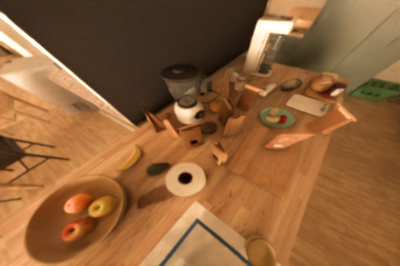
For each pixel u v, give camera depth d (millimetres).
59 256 387
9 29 1592
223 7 786
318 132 666
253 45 887
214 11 749
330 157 1492
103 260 418
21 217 495
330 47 1638
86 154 1585
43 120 1842
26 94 2375
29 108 2133
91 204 459
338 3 1336
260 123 757
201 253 422
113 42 468
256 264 384
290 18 717
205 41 842
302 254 1005
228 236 446
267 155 610
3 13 285
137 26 496
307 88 927
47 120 1955
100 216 453
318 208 1188
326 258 989
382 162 1442
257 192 531
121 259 418
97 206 461
